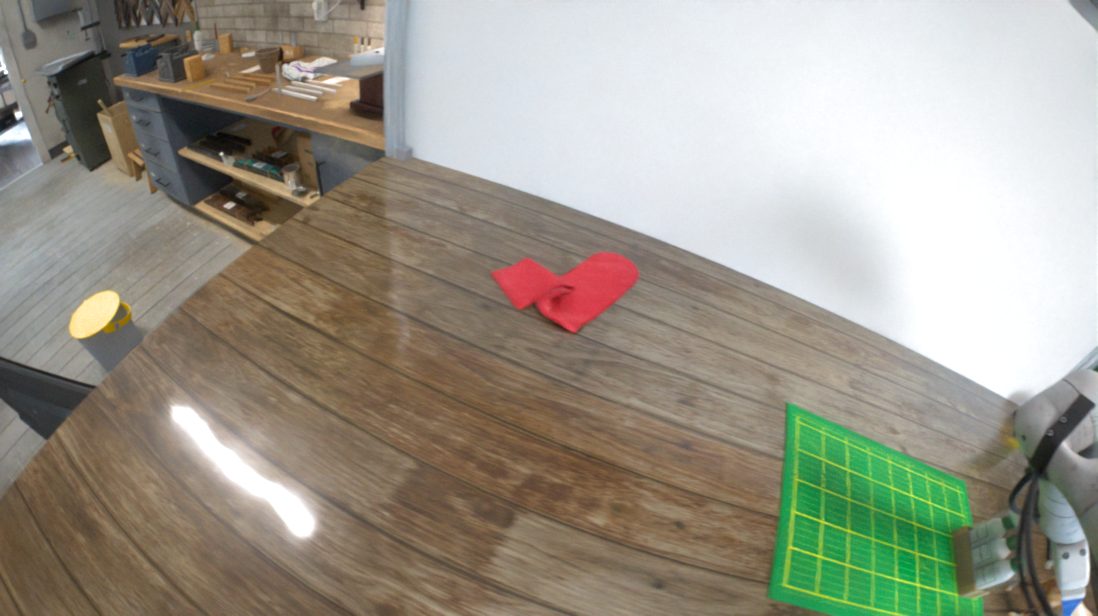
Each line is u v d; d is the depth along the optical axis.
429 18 0.646
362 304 0.541
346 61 1.005
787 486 0.453
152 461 0.303
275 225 1.721
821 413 0.555
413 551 0.335
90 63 1.555
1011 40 0.324
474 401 0.473
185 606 0.222
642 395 0.526
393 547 0.333
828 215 0.645
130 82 1.221
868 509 0.436
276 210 1.833
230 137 1.627
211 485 0.315
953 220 0.541
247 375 0.418
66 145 2.042
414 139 0.836
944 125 0.460
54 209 1.561
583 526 0.388
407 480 0.386
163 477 0.298
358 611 0.280
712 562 0.375
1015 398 0.674
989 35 0.340
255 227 1.711
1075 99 0.305
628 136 0.692
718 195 0.704
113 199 1.770
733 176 0.671
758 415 0.534
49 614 0.140
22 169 1.760
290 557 0.295
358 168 1.121
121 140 1.770
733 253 0.766
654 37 0.567
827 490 0.454
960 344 0.671
